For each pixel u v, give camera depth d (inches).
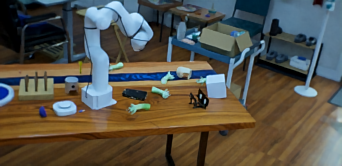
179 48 196.72
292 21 183.54
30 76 89.50
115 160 112.99
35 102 79.63
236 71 178.20
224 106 85.93
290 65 180.53
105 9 73.81
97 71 77.96
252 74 176.98
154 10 229.41
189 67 102.83
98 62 77.00
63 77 90.68
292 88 167.97
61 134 70.81
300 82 174.35
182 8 194.03
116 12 73.94
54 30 147.32
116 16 74.81
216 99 88.46
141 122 76.87
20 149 113.19
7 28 131.14
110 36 202.21
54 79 89.35
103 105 80.53
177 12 190.01
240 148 124.48
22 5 156.51
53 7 236.54
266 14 183.60
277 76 177.74
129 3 219.32
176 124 77.48
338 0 168.93
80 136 72.03
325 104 157.63
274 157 121.97
